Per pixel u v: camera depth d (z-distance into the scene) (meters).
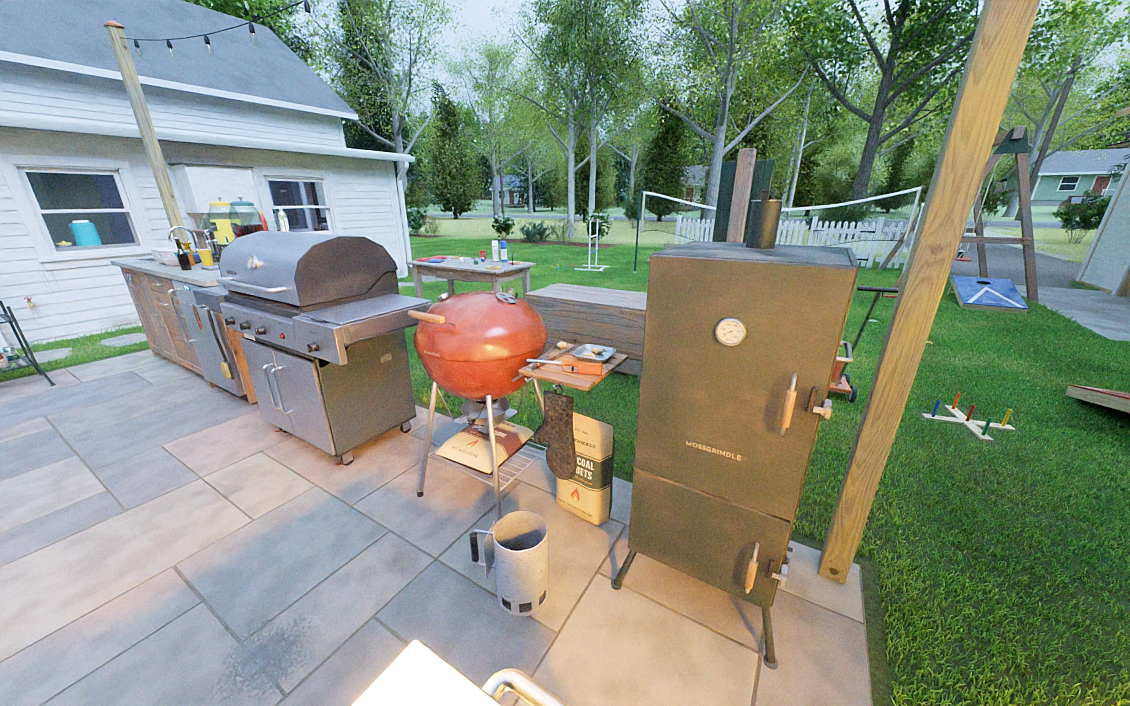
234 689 1.236
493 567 1.518
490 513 1.927
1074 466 2.194
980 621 1.390
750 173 2.466
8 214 3.955
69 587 1.568
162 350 3.658
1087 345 3.979
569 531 1.819
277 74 8.707
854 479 1.429
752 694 1.217
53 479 2.186
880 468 1.375
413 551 1.720
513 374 1.660
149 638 1.382
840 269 0.893
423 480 2.014
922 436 2.521
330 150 6.015
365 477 2.186
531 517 1.519
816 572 1.612
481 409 1.845
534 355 1.703
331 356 1.758
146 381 3.385
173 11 8.279
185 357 3.387
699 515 1.272
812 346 0.966
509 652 1.333
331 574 1.619
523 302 1.776
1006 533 1.779
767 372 1.037
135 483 2.150
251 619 1.444
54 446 2.485
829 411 0.962
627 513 1.922
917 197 5.677
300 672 1.280
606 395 3.065
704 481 1.226
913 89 14.913
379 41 19.218
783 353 1.004
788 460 1.076
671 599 1.506
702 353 1.112
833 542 1.533
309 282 1.877
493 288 3.994
